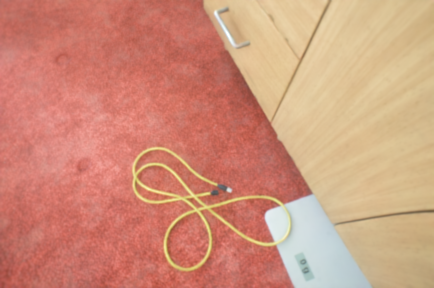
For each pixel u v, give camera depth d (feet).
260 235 2.155
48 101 2.669
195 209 2.198
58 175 2.354
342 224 1.640
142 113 2.621
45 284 2.019
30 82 2.759
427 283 1.222
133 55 2.922
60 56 2.904
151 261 2.072
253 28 1.754
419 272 1.224
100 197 2.276
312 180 1.785
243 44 1.869
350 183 1.390
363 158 1.219
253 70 2.008
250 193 2.295
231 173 2.369
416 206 1.060
